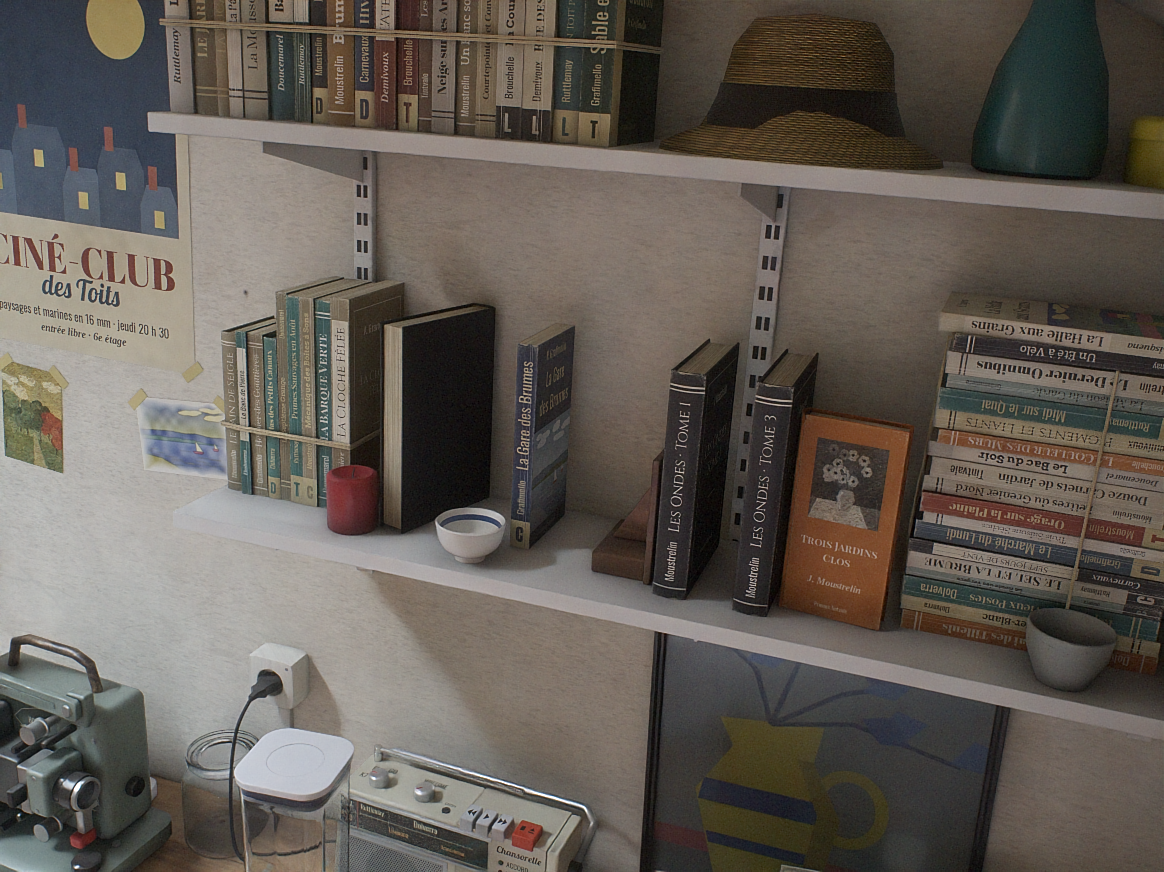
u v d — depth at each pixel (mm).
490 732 1460
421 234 1294
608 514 1313
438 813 1353
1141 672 1013
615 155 962
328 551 1185
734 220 1167
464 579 1136
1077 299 1077
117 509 1573
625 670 1364
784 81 939
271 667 1504
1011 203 867
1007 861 1264
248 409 1270
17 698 1418
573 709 1406
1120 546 985
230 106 1101
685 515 1075
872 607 1059
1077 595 1012
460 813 1355
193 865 1496
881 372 1160
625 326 1241
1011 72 911
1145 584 985
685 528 1079
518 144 988
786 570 1089
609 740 1401
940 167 958
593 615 1097
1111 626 1009
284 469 1281
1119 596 1000
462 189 1261
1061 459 980
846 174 902
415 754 1491
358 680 1511
